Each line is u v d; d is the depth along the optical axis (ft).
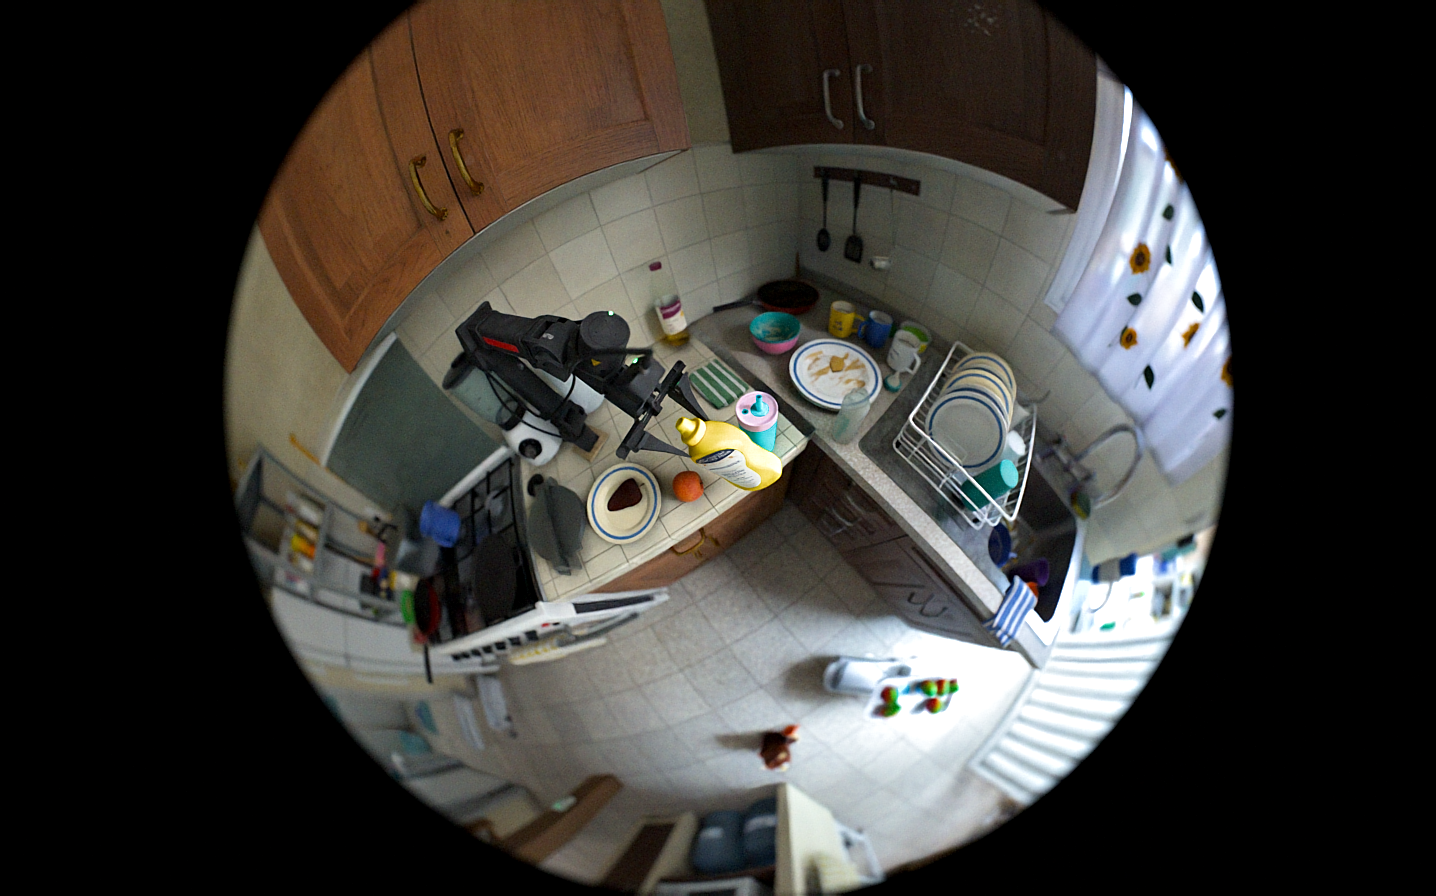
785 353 2.315
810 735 1.263
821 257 2.862
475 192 0.429
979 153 0.367
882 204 1.692
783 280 3.010
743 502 2.109
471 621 0.819
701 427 1.077
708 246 2.350
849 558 2.797
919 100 0.376
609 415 2.146
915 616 1.741
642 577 2.074
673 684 2.197
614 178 1.245
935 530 1.107
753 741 1.324
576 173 0.684
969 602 0.879
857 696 1.622
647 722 1.599
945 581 1.131
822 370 2.052
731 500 1.586
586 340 0.769
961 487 1.155
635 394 0.806
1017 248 0.803
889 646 2.095
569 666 2.221
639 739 1.293
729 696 2.018
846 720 1.332
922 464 1.427
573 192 1.077
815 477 2.432
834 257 2.687
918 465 1.428
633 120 0.633
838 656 2.198
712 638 2.775
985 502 0.918
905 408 1.722
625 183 1.461
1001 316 1.250
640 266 2.084
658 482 1.677
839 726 1.276
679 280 2.435
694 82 0.962
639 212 1.719
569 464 1.858
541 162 0.545
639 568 1.771
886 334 2.040
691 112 1.207
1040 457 1.004
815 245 2.808
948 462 1.262
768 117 1.140
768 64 0.681
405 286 0.391
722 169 1.791
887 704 0.946
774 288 3.049
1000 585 0.657
